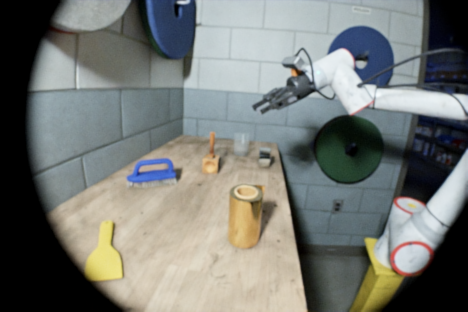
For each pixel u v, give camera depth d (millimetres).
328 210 1407
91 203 513
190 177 747
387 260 576
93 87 590
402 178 1320
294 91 527
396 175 1326
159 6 785
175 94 1210
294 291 327
